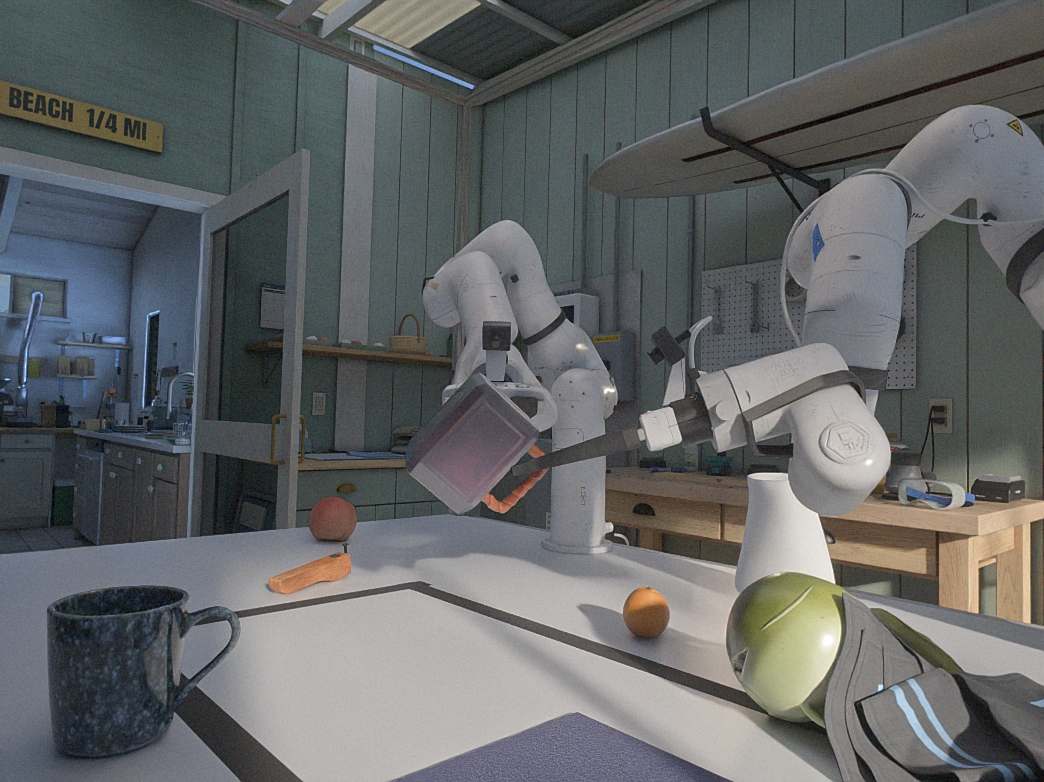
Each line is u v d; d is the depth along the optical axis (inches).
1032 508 78.70
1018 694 22.56
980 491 80.75
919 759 18.08
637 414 129.67
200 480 123.16
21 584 34.79
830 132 85.67
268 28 52.61
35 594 33.03
